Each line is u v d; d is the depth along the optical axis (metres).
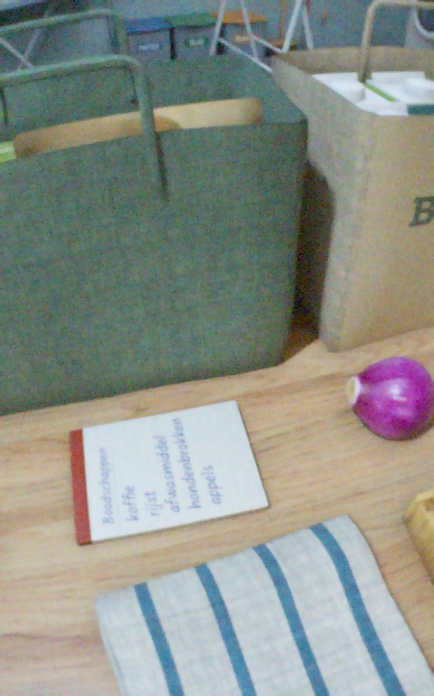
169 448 0.416
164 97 0.453
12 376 0.410
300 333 0.518
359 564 0.337
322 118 0.384
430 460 0.411
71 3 2.942
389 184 0.369
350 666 0.296
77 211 0.322
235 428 0.429
